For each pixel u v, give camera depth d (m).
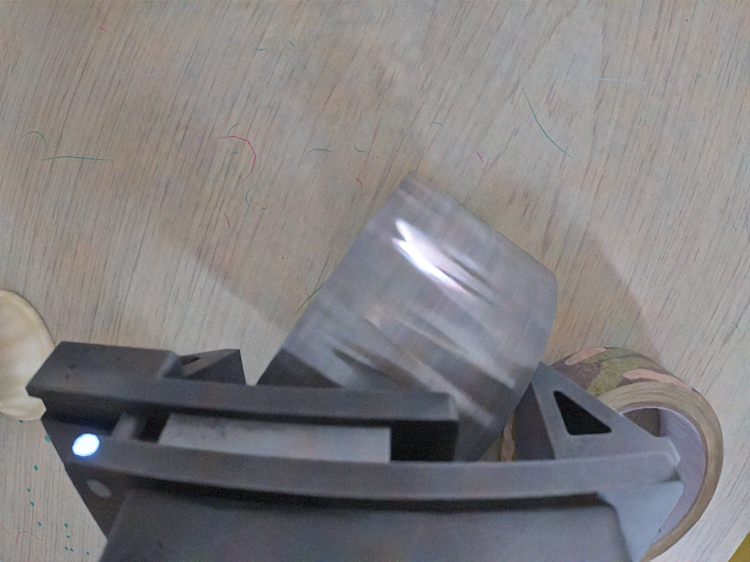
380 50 0.221
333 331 0.123
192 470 0.073
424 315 0.126
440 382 0.124
